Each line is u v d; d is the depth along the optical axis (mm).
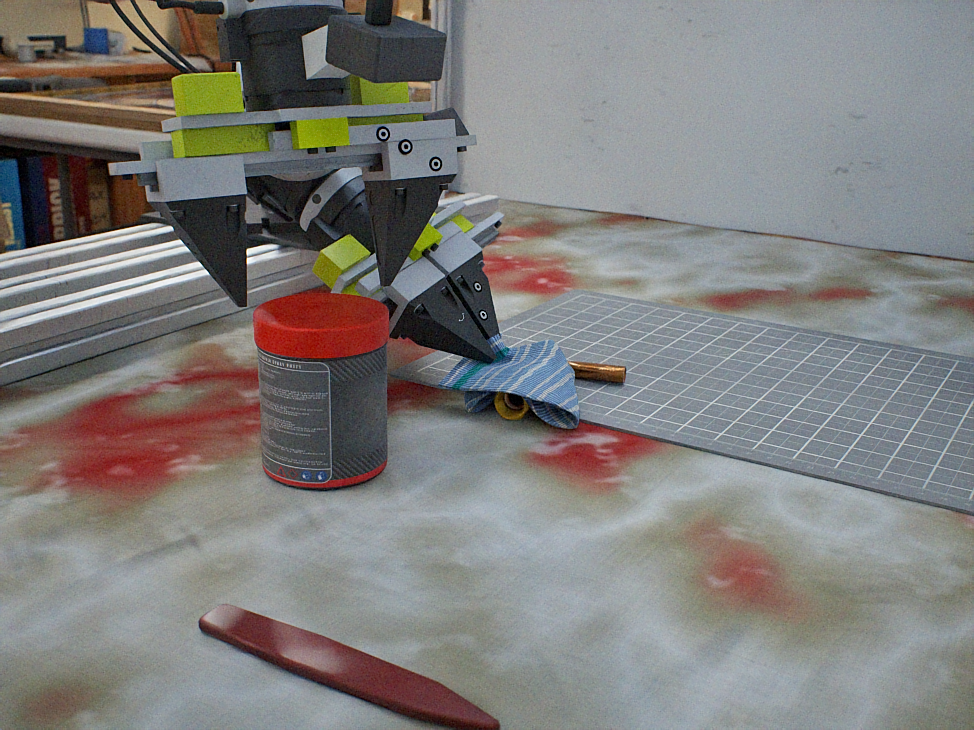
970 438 720
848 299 1053
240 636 473
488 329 766
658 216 1408
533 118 1450
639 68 1372
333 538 572
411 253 745
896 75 1210
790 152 1300
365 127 601
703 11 1302
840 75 1245
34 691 443
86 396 756
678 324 950
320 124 578
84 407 737
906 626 506
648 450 693
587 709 441
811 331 941
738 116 1315
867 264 1194
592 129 1418
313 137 577
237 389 777
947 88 1194
